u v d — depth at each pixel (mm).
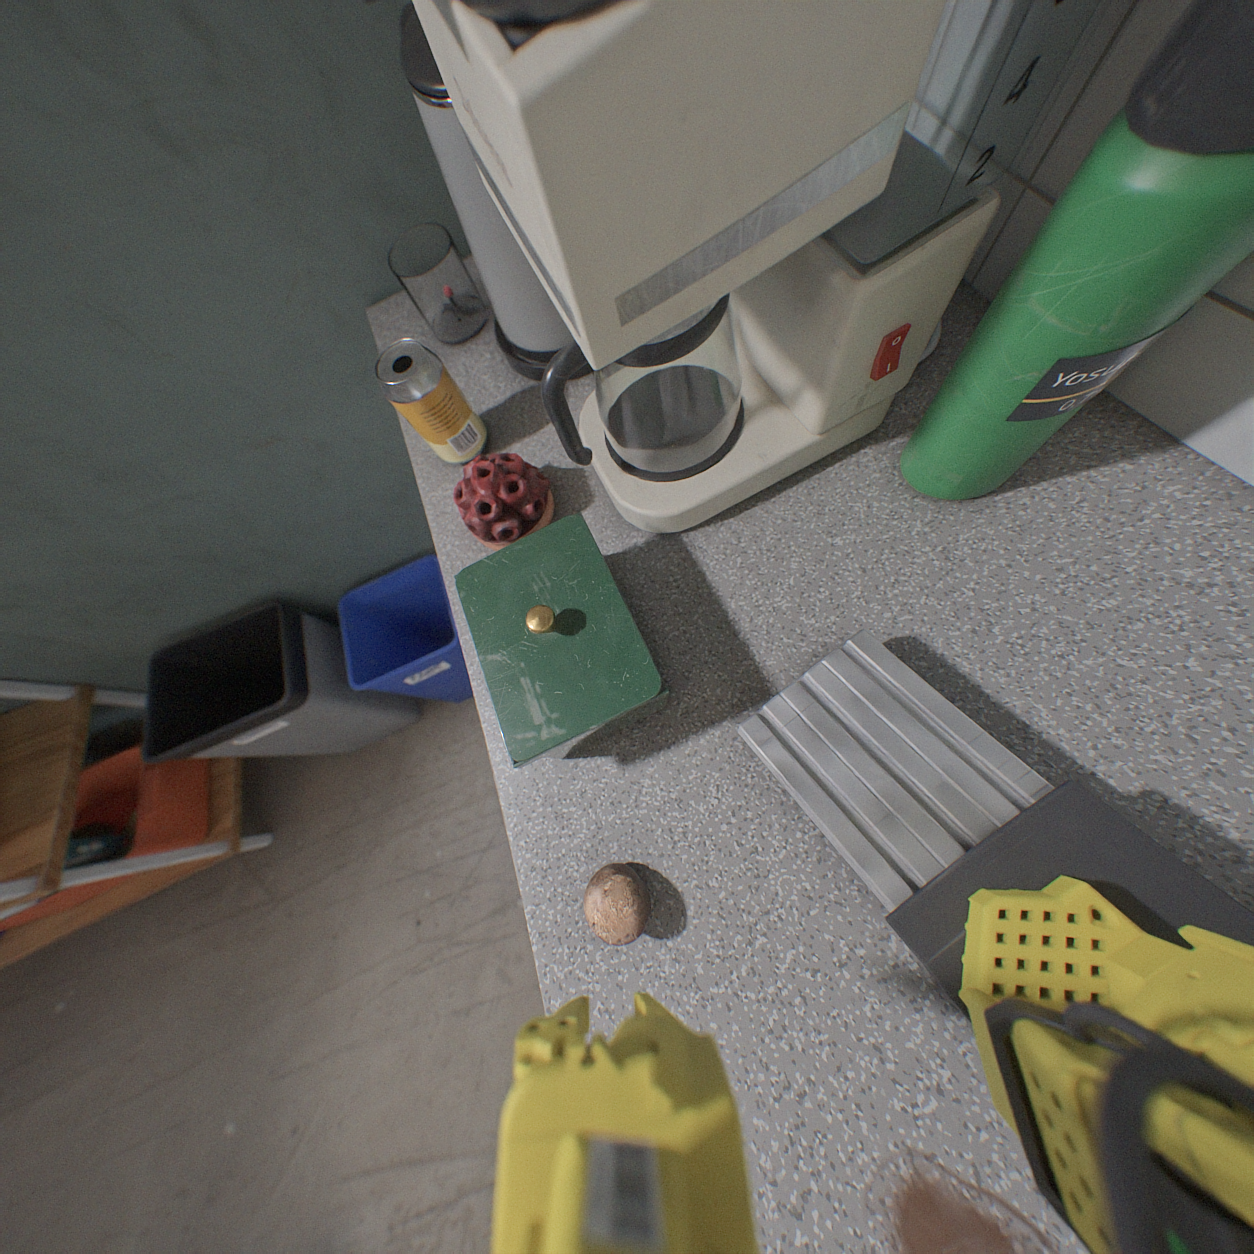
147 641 1143
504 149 209
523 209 230
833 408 377
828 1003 313
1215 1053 207
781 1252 289
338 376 767
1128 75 348
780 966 323
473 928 1219
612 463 447
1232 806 310
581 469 506
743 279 247
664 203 203
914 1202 284
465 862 1277
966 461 359
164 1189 1207
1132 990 237
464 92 241
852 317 306
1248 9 195
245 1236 1142
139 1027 1335
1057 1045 190
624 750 392
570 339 520
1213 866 303
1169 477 377
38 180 552
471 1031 1149
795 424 415
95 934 1450
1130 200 227
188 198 579
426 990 1199
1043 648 353
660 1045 148
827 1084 302
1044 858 278
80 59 506
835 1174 292
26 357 658
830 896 329
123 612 1046
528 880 375
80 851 1247
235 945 1348
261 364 723
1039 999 250
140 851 1206
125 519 868
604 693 331
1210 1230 153
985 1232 278
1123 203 229
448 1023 1166
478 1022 1151
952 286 323
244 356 709
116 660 1166
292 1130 1178
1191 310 354
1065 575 367
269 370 732
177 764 1343
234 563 1022
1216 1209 155
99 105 525
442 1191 1078
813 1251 287
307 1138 1166
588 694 334
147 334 663
